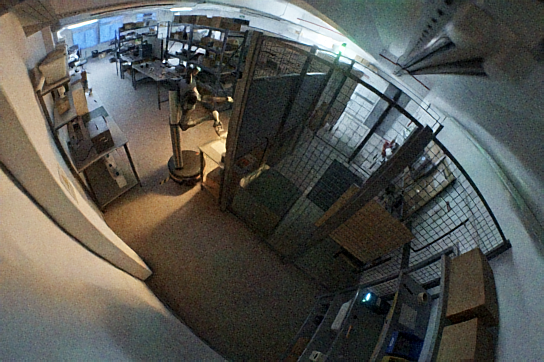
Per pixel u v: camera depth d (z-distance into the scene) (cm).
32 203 28.9
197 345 114.5
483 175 99.7
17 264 11.9
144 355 40.9
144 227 202.9
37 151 27.1
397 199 236.9
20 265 12.7
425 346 65.8
